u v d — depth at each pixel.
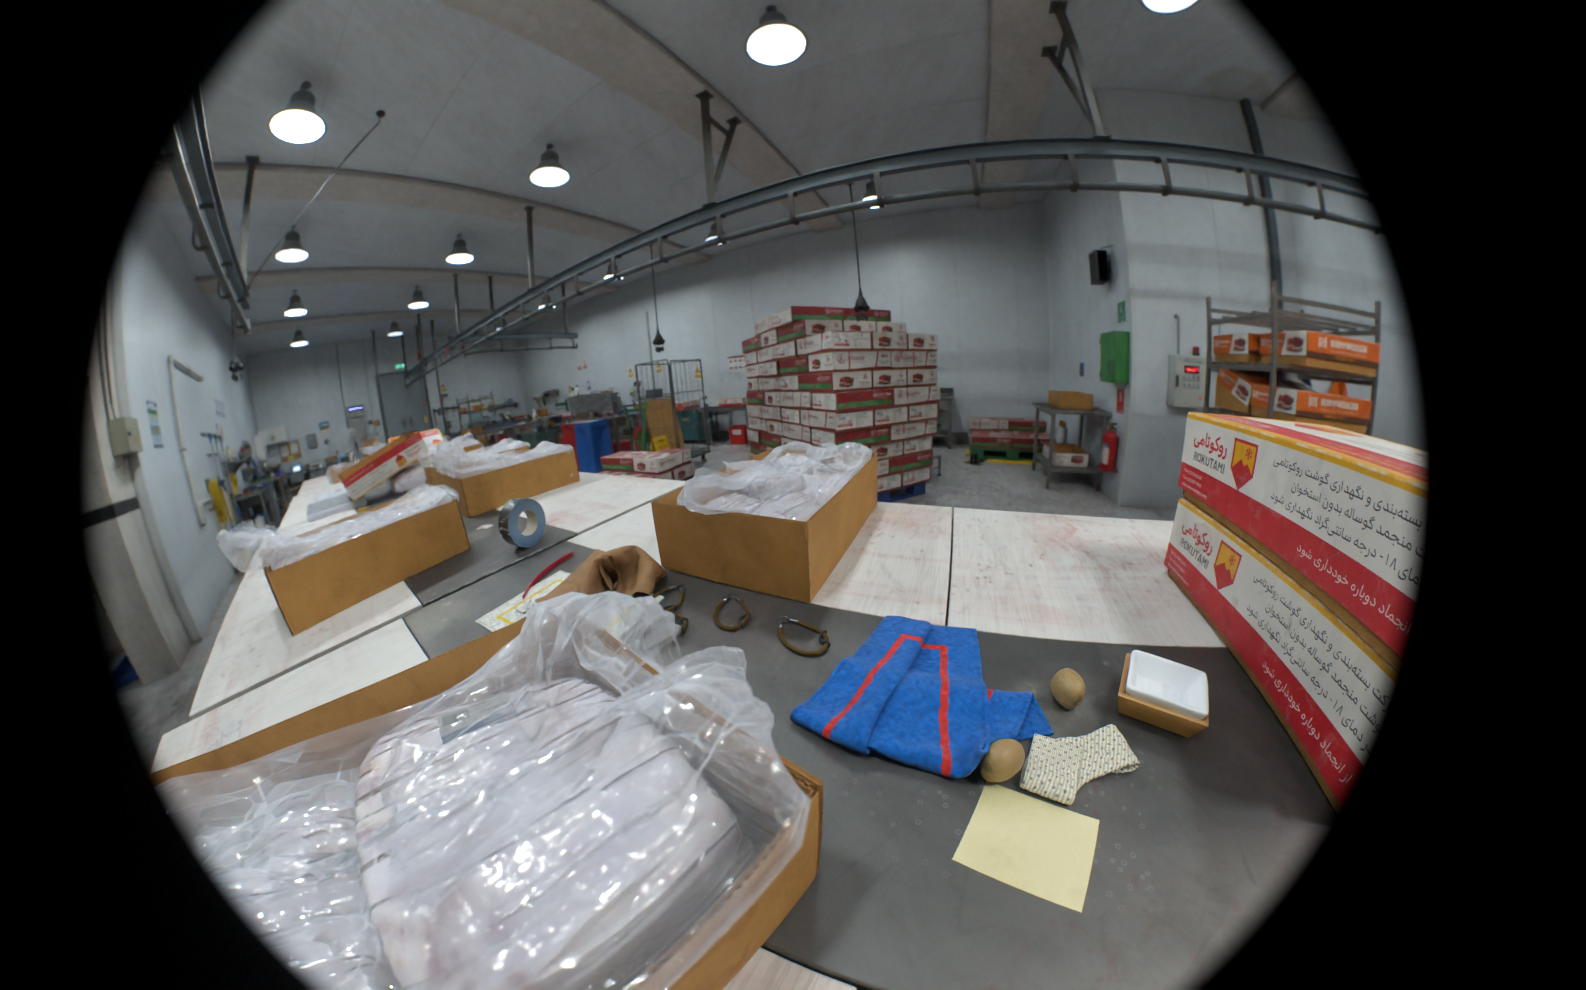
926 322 5.915
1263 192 1.199
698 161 3.797
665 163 3.743
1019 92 2.127
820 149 3.671
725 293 7.609
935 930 0.168
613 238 5.647
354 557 0.669
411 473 1.966
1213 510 0.397
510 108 2.189
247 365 4.614
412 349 8.782
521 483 1.528
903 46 1.937
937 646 0.513
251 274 2.370
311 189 1.822
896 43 1.914
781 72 2.355
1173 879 0.117
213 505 2.004
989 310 5.351
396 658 0.501
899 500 3.617
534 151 2.930
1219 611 0.342
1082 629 0.473
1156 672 0.313
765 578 0.710
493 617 0.653
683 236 6.226
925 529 0.937
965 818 0.261
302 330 5.000
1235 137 1.184
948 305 5.658
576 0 1.281
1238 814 0.125
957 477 4.179
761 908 0.161
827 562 0.743
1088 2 0.983
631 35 1.704
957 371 5.876
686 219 2.965
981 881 0.197
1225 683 0.265
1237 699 0.234
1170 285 2.057
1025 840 0.219
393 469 1.826
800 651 0.543
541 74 1.917
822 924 0.192
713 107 2.723
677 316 8.341
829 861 0.248
